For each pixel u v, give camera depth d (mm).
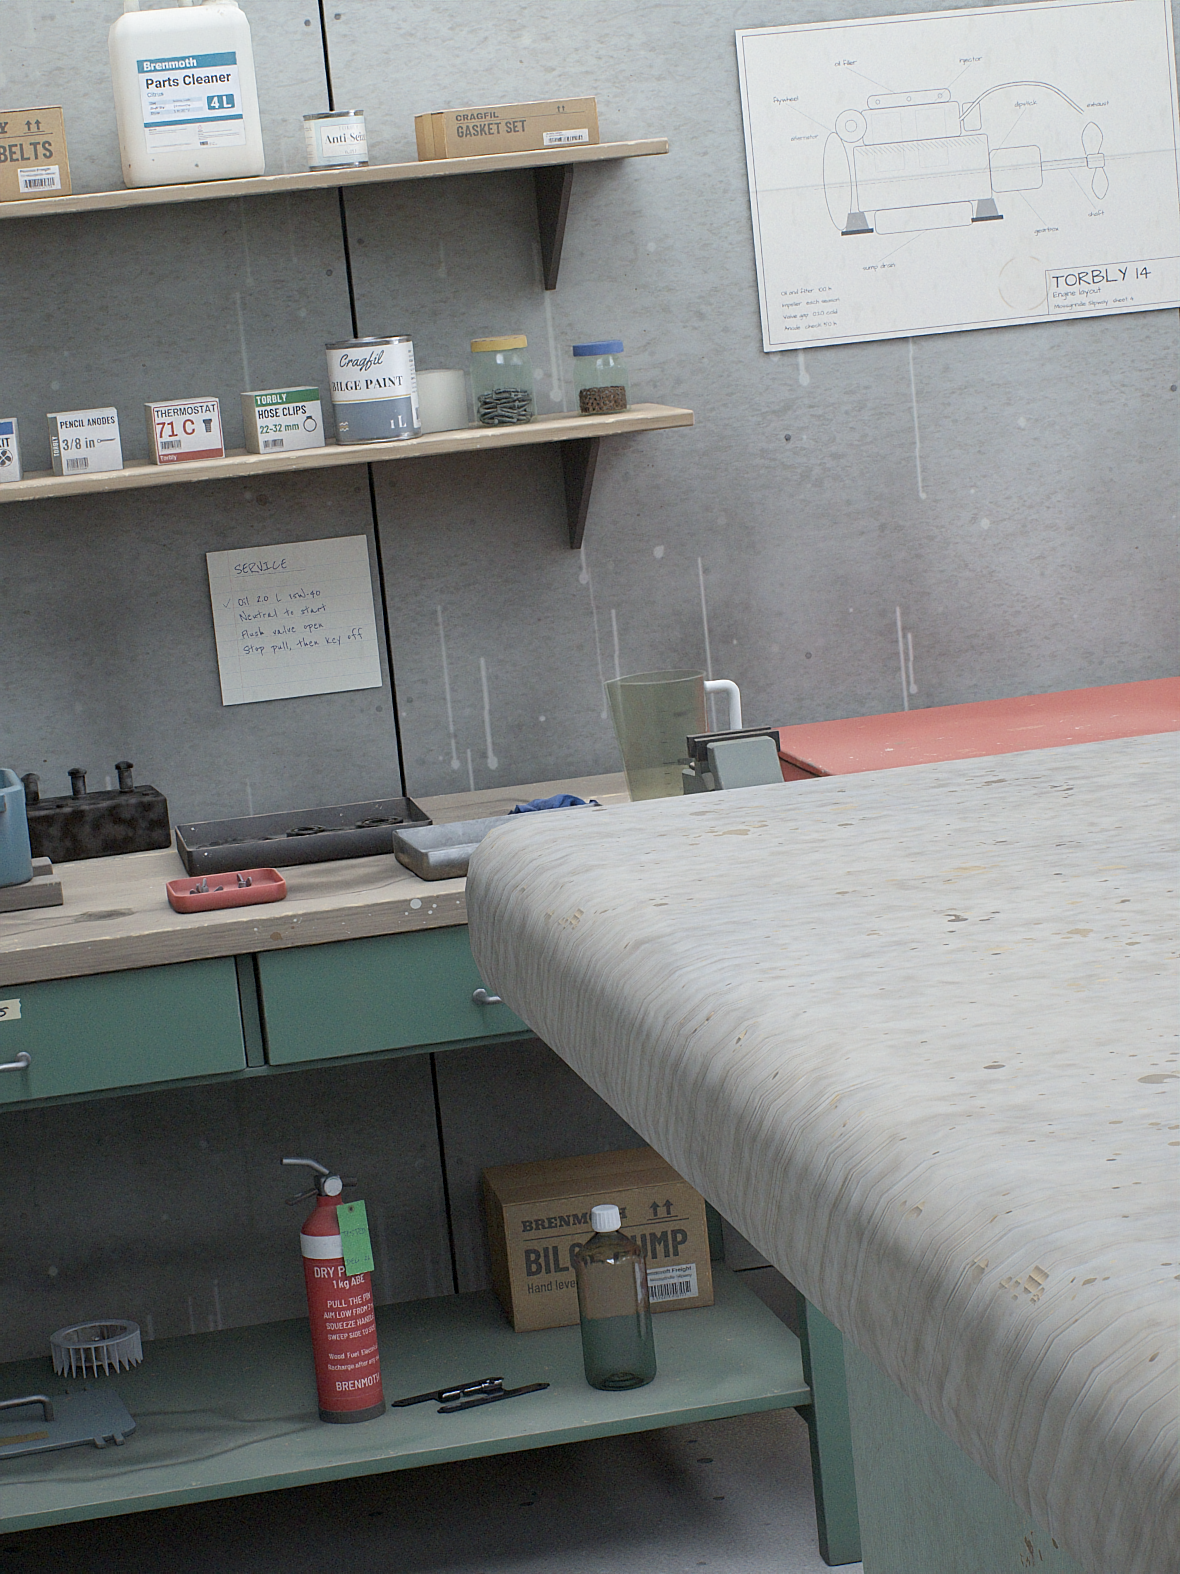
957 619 5433
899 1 5304
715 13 5256
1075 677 5479
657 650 5353
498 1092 5388
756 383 5333
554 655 5325
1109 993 530
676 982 577
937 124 5332
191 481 4946
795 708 5403
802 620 5389
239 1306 5354
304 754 5273
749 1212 526
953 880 620
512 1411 4809
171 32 4934
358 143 5012
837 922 596
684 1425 5399
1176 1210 423
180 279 5159
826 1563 4823
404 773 5305
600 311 5277
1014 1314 415
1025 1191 438
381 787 5300
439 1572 4924
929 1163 458
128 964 4507
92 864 5014
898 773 729
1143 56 5378
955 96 5332
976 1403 428
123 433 5170
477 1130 5389
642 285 5284
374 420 5010
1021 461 5422
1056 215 5382
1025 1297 414
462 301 5238
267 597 5231
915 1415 654
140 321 5155
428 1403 4873
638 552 5330
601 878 653
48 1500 4647
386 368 5005
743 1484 5137
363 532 5251
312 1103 5338
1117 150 5388
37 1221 5282
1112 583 5472
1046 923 580
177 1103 5300
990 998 534
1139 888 599
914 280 5354
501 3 5197
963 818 675
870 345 5358
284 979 4559
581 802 4933
